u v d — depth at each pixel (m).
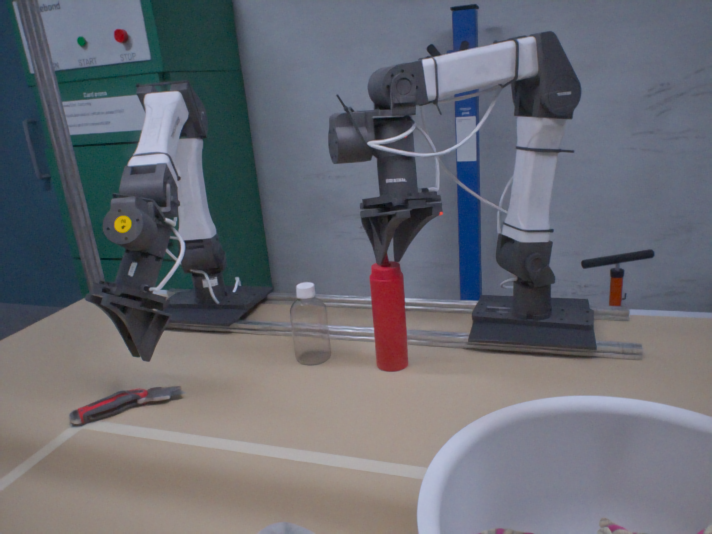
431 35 2.115
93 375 0.963
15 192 2.677
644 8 1.881
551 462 0.546
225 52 2.264
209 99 2.162
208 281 1.123
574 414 0.537
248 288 1.242
